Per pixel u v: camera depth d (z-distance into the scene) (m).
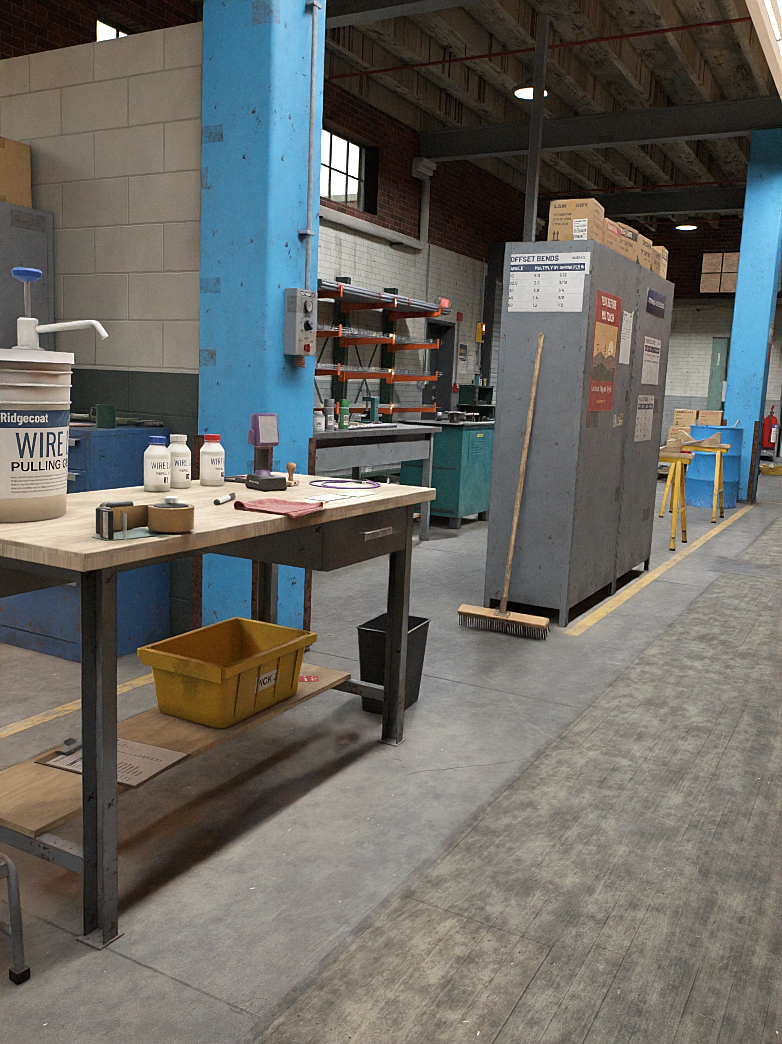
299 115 3.543
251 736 3.054
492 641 4.324
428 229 12.608
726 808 2.674
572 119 11.102
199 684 2.580
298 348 3.609
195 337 3.845
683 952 1.973
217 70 3.492
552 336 4.493
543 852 2.373
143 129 3.852
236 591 3.741
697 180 15.092
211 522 2.096
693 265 18.277
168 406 3.961
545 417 4.558
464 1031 1.702
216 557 3.772
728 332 18.104
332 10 7.559
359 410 10.733
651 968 1.913
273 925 2.005
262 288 3.507
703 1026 1.744
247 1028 1.685
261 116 3.420
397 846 2.371
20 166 4.103
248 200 3.492
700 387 18.480
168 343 3.920
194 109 3.712
